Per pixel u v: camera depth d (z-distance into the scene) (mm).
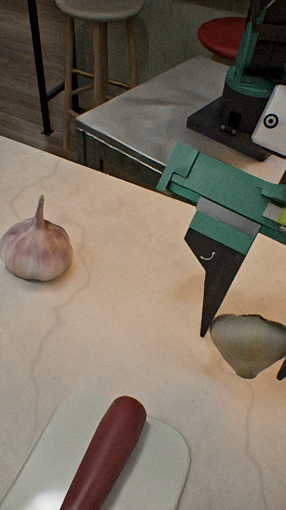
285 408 287
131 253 375
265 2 504
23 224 335
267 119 179
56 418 266
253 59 579
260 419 281
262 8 511
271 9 516
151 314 333
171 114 717
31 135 2109
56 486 240
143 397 287
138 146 647
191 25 1772
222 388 294
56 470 246
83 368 299
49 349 307
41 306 332
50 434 259
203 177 262
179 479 246
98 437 237
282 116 177
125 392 288
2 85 2437
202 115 691
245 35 584
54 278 351
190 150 262
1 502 235
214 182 261
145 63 1977
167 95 761
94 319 327
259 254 383
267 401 290
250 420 280
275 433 275
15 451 259
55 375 294
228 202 259
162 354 310
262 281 362
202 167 262
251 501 248
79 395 277
